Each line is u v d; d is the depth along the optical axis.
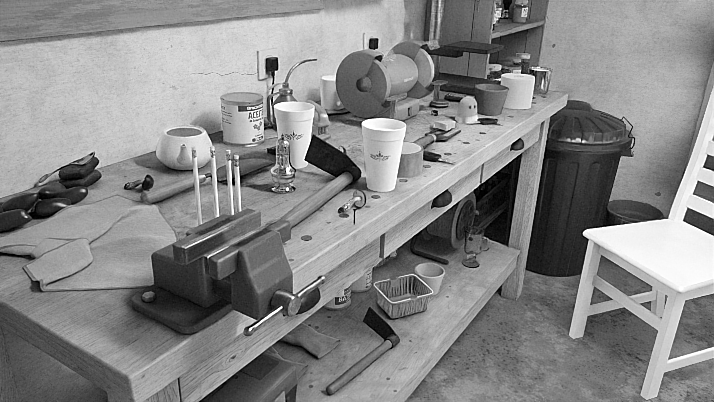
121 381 0.713
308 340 1.810
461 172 1.478
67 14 1.192
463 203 2.302
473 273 2.266
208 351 0.812
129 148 1.417
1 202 1.085
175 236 1.040
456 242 2.342
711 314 2.496
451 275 2.247
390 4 2.272
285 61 1.827
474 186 1.759
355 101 1.701
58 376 1.401
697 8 2.649
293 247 1.018
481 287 2.172
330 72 2.045
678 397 2.015
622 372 2.129
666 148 2.901
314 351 1.767
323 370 1.718
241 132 1.507
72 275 0.908
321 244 1.032
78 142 1.300
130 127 1.405
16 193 1.201
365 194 1.177
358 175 1.297
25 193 1.124
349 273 1.224
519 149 1.984
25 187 1.222
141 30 1.367
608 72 2.935
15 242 1.002
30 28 1.137
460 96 2.046
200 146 1.335
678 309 1.867
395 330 1.909
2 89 1.137
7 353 1.161
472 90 2.145
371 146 1.222
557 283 2.697
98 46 1.285
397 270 2.270
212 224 0.806
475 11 2.400
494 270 2.292
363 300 2.068
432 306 2.046
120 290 0.876
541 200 2.630
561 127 2.497
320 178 1.330
